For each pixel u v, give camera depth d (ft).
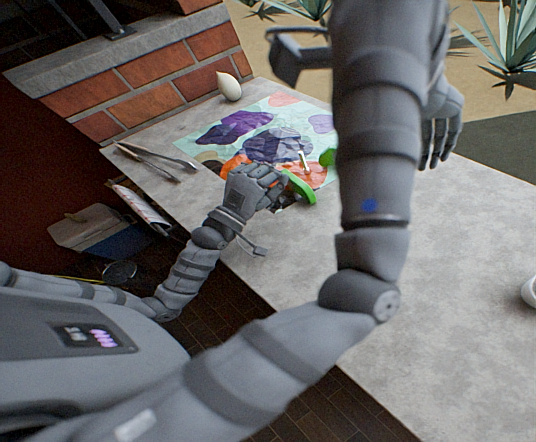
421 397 0.991
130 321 0.759
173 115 2.147
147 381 0.596
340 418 3.517
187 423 0.287
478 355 1.037
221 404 0.308
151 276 4.298
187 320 4.453
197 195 1.654
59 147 3.709
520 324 1.075
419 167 1.008
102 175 4.329
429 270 1.233
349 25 0.299
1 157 3.440
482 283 1.175
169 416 0.286
